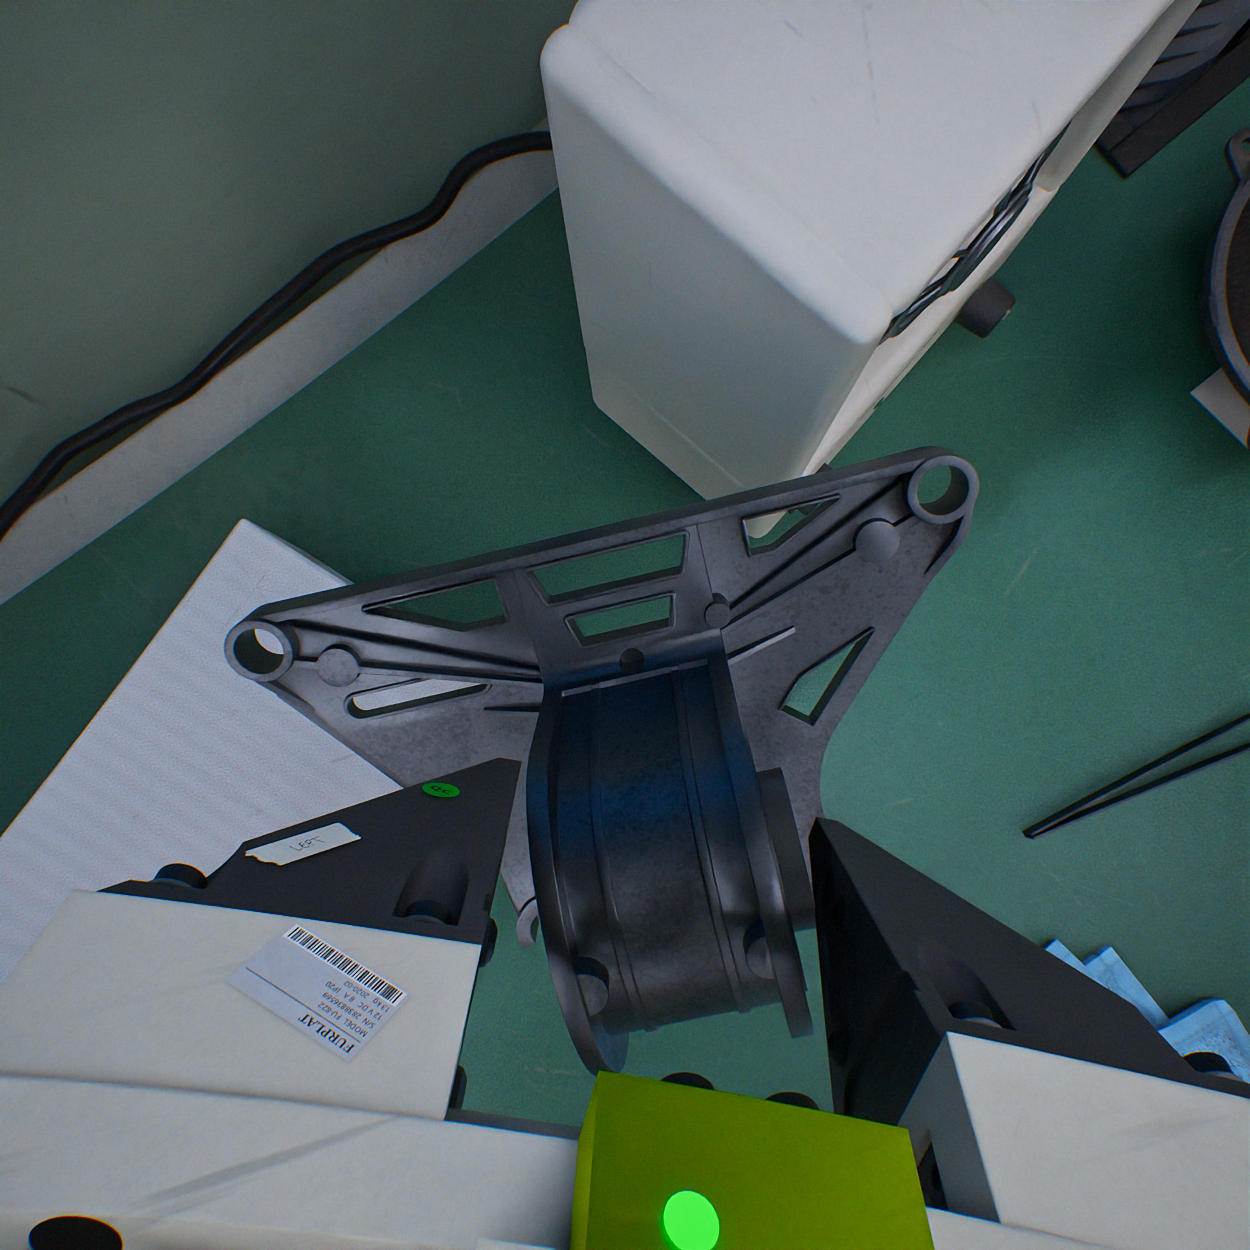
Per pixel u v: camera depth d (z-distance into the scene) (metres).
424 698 0.217
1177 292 0.425
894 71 0.213
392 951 0.113
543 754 0.177
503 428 0.423
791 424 0.273
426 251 0.462
